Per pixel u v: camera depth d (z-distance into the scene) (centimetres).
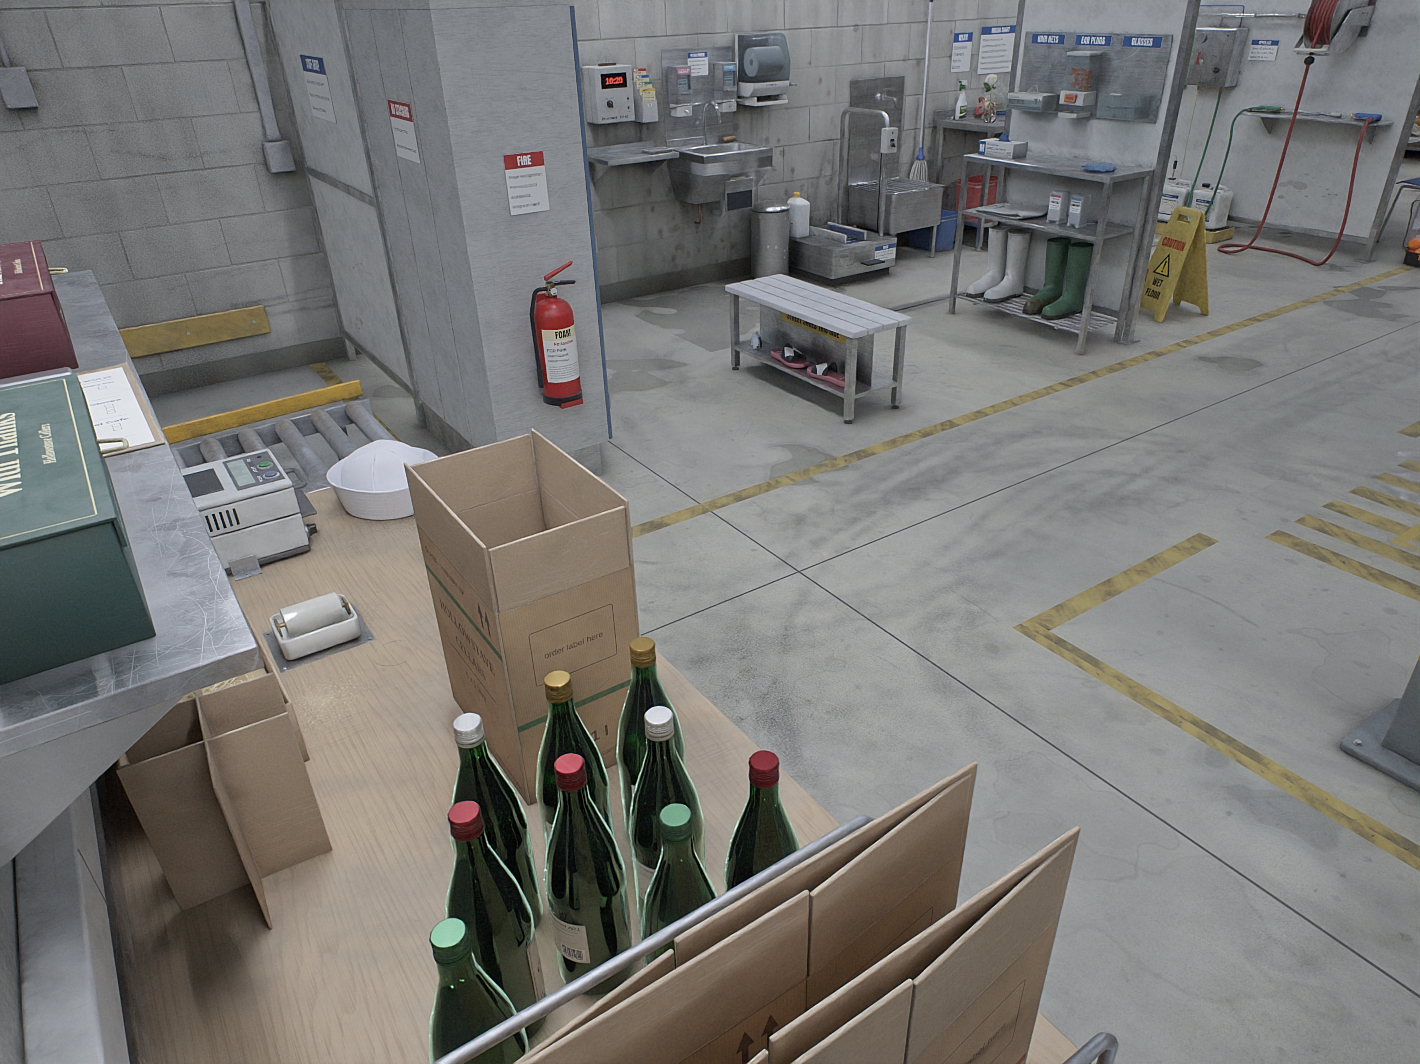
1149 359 510.2
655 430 443.2
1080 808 235.4
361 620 172.4
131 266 467.5
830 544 349.2
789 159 660.2
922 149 714.9
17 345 121.4
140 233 464.2
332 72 399.1
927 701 271.8
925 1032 65.1
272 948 113.3
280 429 254.7
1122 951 200.6
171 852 114.0
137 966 111.6
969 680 279.5
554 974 109.4
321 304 524.7
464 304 351.6
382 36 337.3
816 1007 58.8
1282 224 708.1
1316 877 215.8
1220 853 222.4
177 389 501.2
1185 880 216.0
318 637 163.0
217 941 114.3
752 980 66.6
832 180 688.5
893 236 680.0
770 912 64.9
